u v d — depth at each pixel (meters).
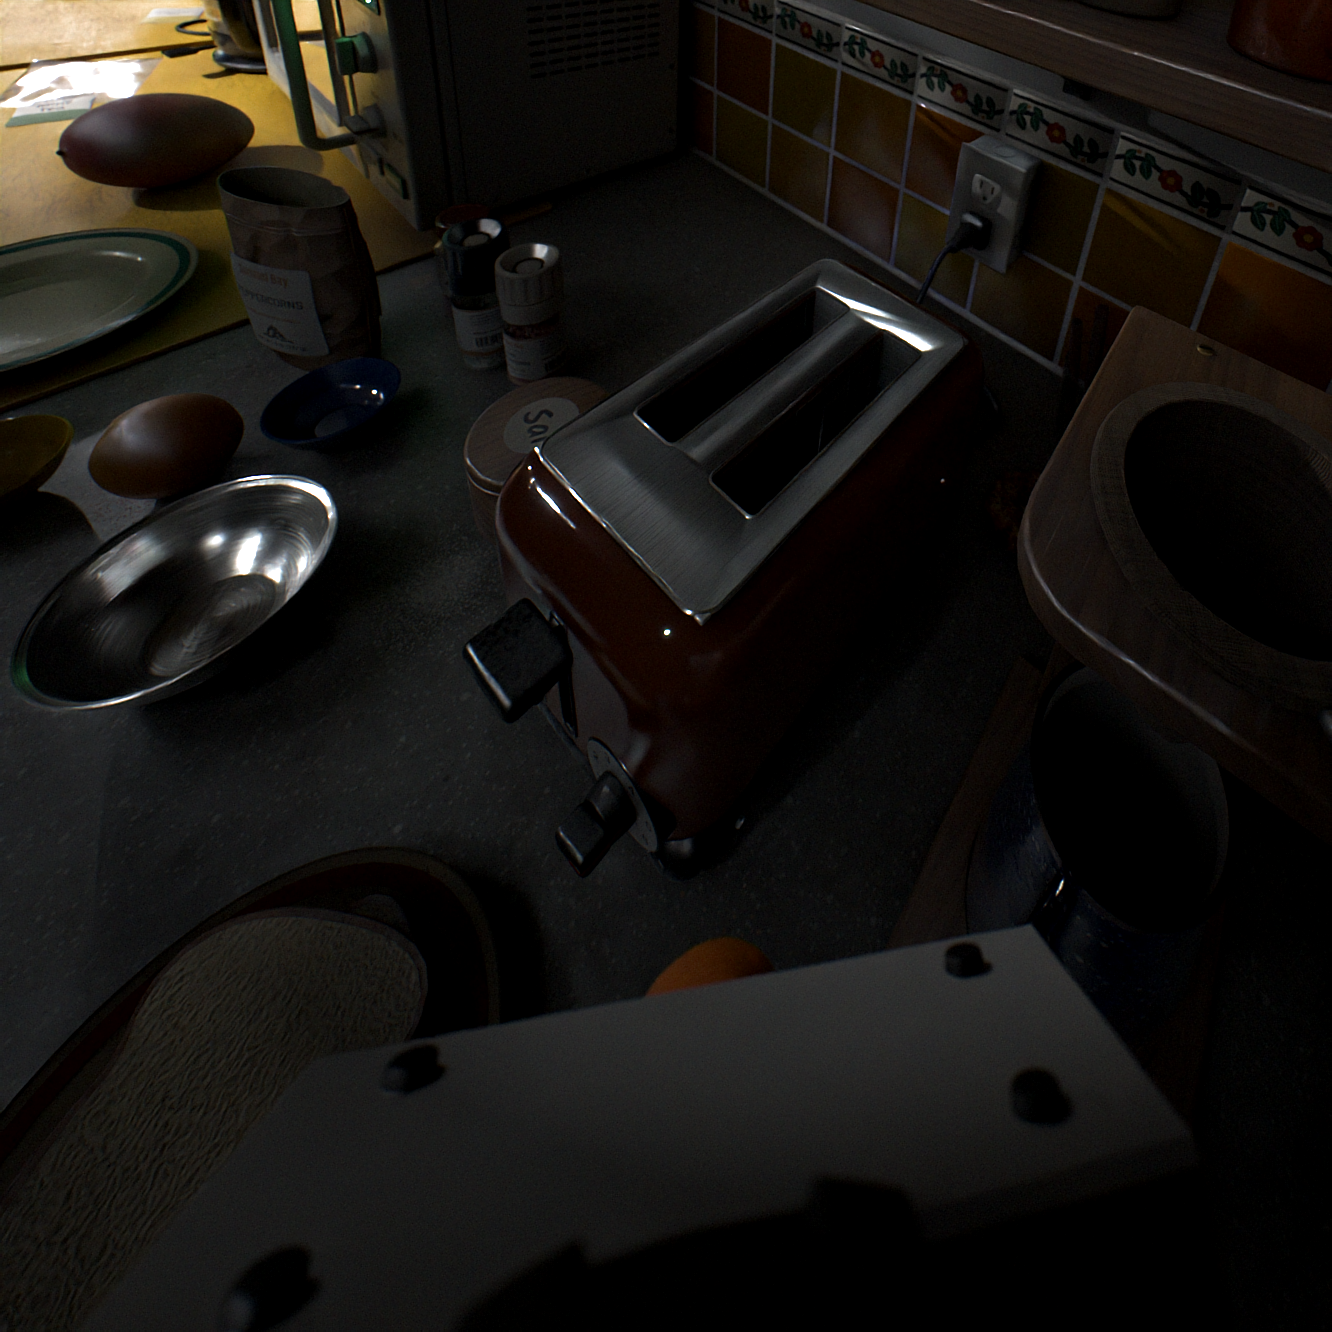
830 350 0.428
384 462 0.505
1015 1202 0.069
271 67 0.920
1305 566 0.249
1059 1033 0.091
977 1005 0.097
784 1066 0.088
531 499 0.323
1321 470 0.251
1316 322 0.531
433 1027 0.274
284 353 0.558
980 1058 0.087
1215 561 0.273
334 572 0.436
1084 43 0.355
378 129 0.686
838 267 0.504
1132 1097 0.080
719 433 0.362
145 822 0.329
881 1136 0.076
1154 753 0.339
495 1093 0.086
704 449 0.353
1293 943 0.349
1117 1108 0.078
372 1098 0.086
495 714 0.384
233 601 0.409
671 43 0.881
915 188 0.747
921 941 0.321
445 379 0.577
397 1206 0.071
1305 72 0.332
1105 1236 0.069
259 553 0.429
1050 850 0.270
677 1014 0.099
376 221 0.736
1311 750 0.172
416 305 0.646
